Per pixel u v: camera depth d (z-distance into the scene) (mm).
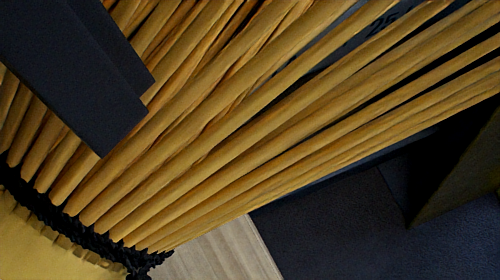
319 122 89
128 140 92
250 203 101
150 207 97
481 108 1172
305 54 83
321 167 98
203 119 89
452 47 115
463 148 1277
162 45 97
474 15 80
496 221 1424
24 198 98
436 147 1443
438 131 1290
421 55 83
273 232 1389
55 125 93
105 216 98
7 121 96
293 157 93
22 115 95
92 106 75
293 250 1383
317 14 80
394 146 1275
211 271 426
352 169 1263
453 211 1424
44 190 97
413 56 83
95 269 102
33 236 99
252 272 427
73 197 97
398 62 84
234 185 96
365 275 1379
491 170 1313
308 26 81
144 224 99
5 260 100
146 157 92
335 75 85
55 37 66
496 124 1127
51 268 101
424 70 1418
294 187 102
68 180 95
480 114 1179
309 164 96
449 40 82
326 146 111
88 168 94
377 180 1430
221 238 431
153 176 94
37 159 95
